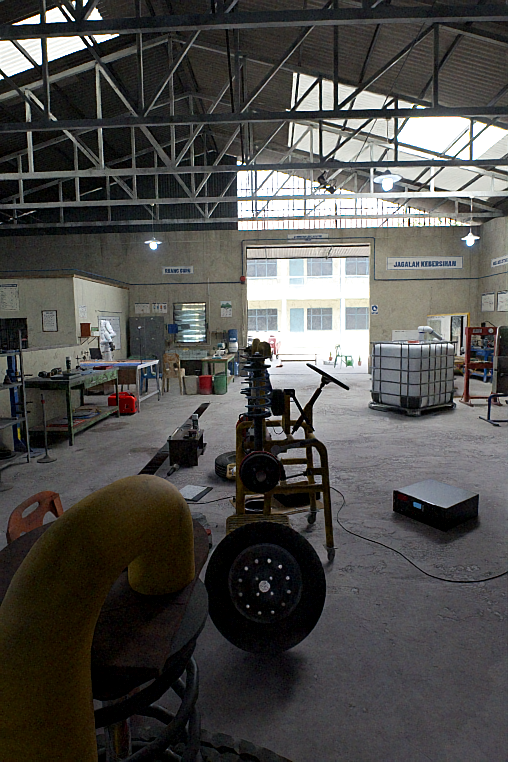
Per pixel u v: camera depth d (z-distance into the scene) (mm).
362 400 8666
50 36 3884
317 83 7304
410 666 1930
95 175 7584
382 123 8573
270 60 7269
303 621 1985
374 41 6166
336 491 3997
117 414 7409
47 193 12064
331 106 8477
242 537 2200
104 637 257
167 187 12710
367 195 9230
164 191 12720
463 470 4493
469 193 9149
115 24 3817
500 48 5752
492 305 11751
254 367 2429
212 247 12748
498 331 6450
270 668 1936
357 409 7774
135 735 567
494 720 1646
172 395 9650
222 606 2009
